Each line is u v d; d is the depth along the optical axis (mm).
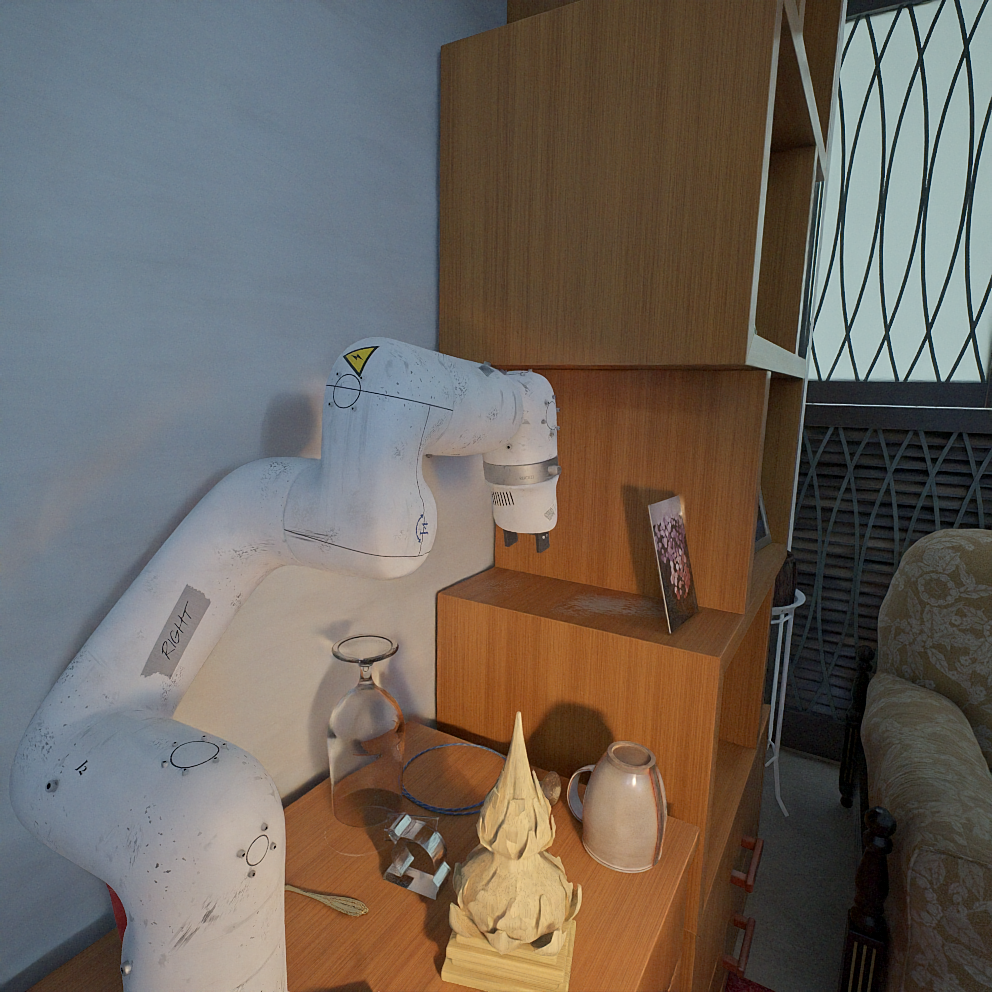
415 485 415
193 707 640
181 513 607
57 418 506
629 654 821
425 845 595
